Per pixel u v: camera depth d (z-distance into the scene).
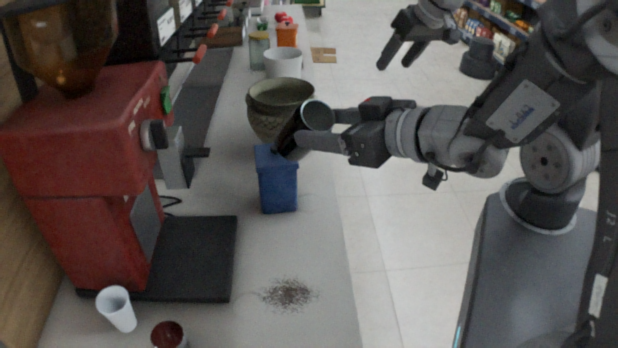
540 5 0.245
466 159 0.395
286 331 0.723
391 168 2.665
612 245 0.195
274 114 1.064
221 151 1.218
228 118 1.387
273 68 1.540
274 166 0.898
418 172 2.631
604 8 0.161
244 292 0.796
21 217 0.652
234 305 0.769
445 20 0.628
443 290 1.843
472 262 0.535
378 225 2.223
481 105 0.344
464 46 4.956
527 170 0.529
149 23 0.835
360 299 1.815
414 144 0.436
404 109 0.465
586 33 0.190
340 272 0.844
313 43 4.774
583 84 0.241
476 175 0.408
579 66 0.218
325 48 4.610
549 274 0.461
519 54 0.275
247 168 1.147
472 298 0.444
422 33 0.684
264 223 0.965
